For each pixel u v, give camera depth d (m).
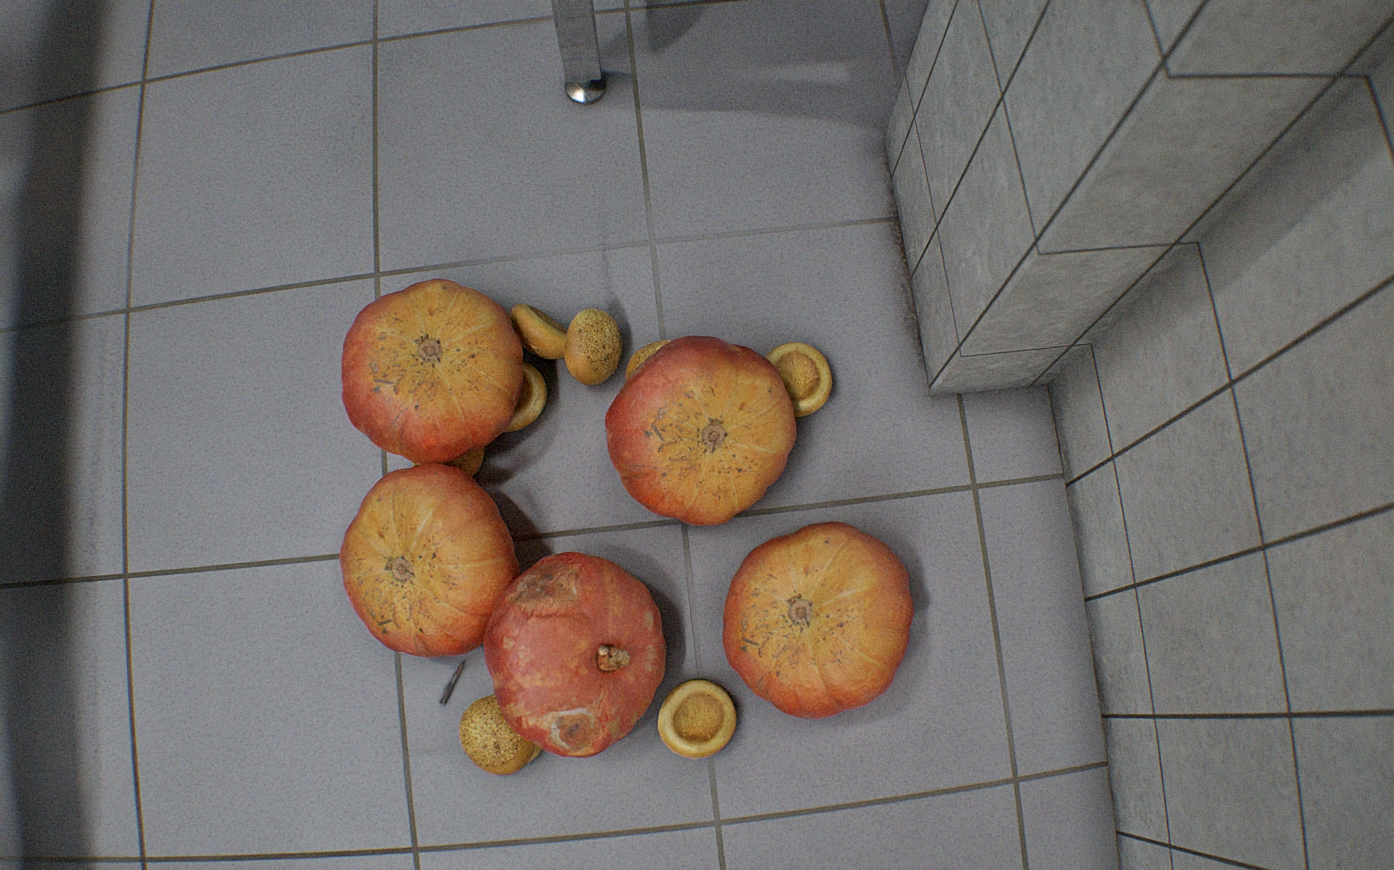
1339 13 0.491
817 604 1.013
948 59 0.950
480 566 1.012
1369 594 0.614
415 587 1.021
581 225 1.215
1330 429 0.646
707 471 1.058
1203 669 0.856
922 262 1.141
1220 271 0.769
